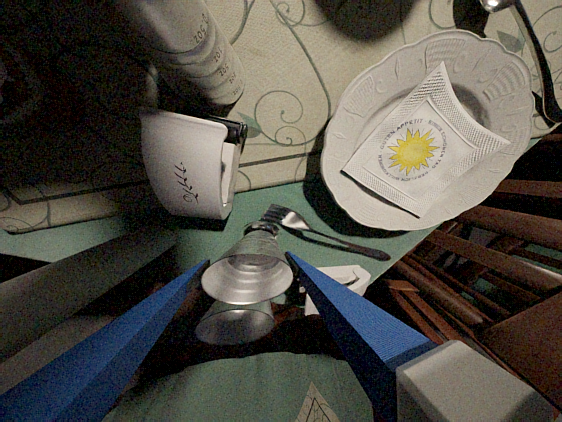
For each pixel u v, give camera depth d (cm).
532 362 12.2
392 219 14.3
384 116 11.4
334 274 16.5
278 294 9.1
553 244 15.9
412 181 13.8
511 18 10.7
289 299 19.2
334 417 48.6
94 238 12.4
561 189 17.2
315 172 13.0
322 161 10.6
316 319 145.3
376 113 11.1
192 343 130.9
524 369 12.1
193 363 69.0
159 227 12.5
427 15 9.9
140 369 62.6
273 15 8.8
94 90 8.9
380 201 14.5
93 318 80.4
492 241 64.1
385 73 9.3
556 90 13.4
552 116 14.0
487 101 11.5
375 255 17.7
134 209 11.9
